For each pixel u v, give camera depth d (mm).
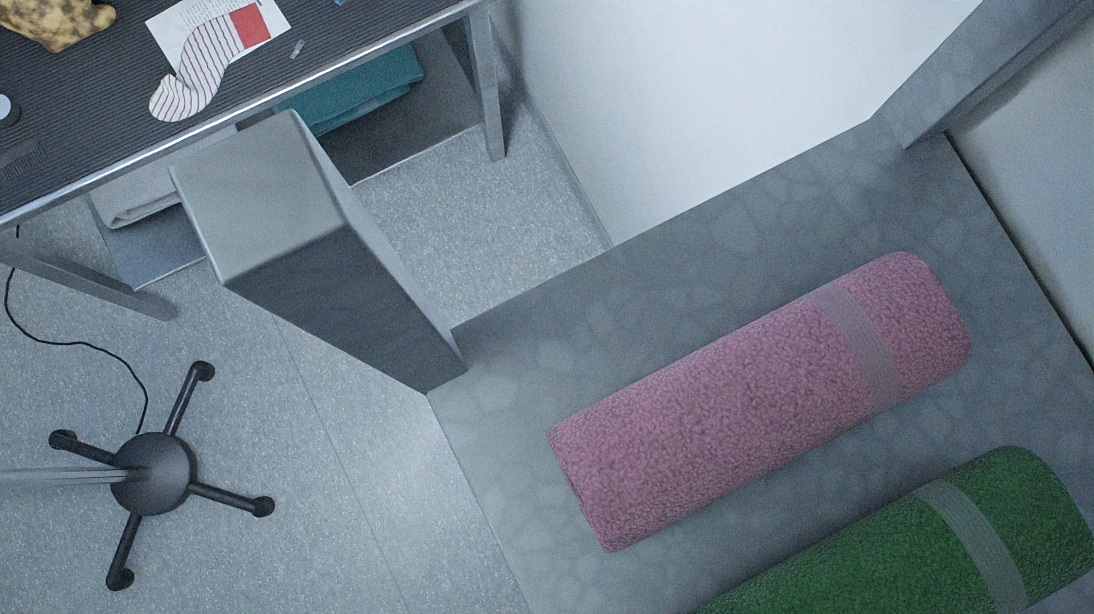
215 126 1280
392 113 1895
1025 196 572
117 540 1942
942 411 561
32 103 1276
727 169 1059
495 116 1833
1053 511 471
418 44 1923
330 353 2016
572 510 550
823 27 705
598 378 565
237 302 2037
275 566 1932
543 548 546
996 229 582
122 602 1919
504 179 2089
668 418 481
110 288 1712
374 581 1926
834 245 580
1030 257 597
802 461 555
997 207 605
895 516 489
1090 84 479
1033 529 469
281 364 2011
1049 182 545
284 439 1981
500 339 569
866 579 468
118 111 1274
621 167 1547
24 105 1276
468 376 565
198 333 2024
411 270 2050
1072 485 553
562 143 1950
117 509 1954
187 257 1838
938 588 464
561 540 547
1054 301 595
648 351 568
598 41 1315
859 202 585
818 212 584
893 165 590
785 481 553
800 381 483
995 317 571
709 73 971
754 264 578
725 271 577
